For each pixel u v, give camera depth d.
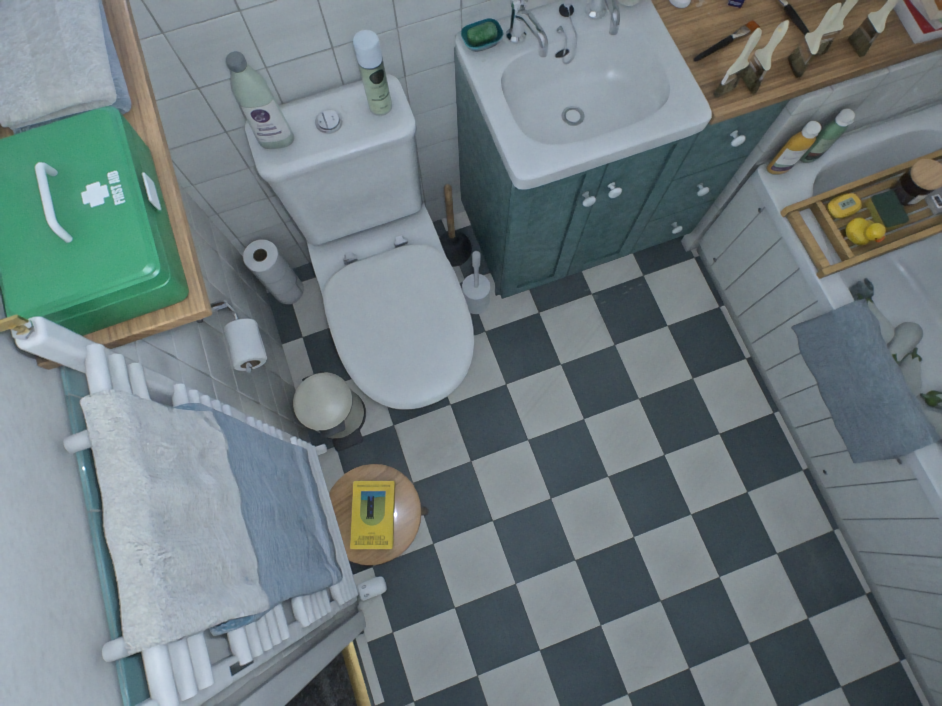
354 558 1.612
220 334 1.441
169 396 0.836
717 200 1.869
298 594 0.947
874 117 1.638
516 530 1.916
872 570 1.775
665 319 2.105
